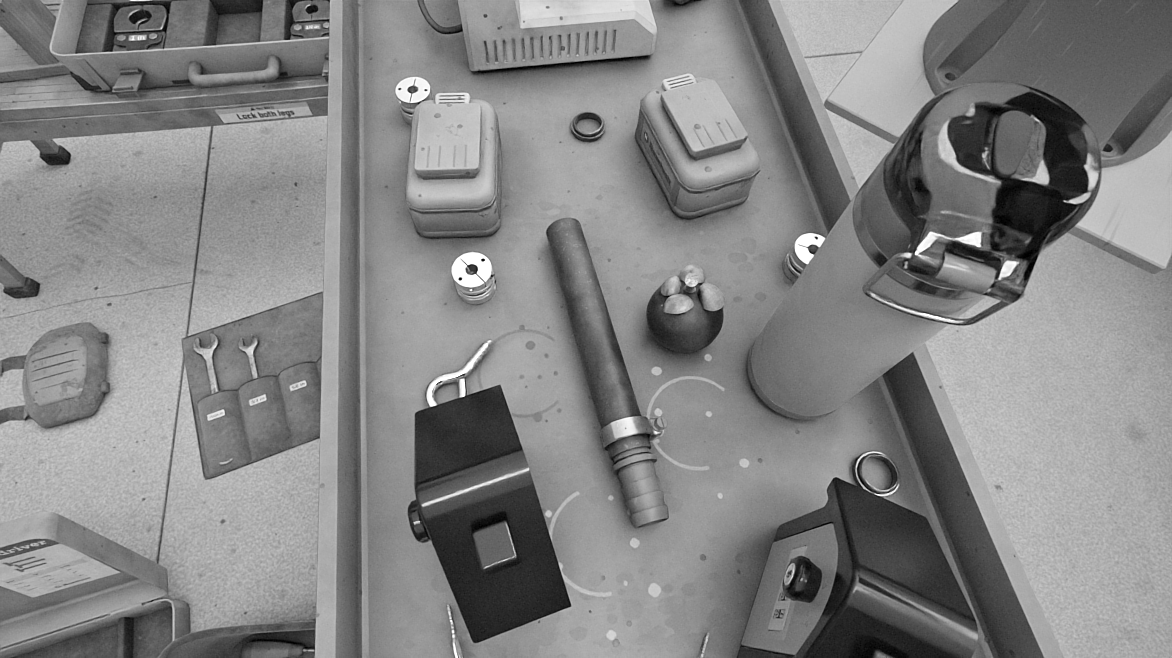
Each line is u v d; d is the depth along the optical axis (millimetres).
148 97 970
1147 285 1462
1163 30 481
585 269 476
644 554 418
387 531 420
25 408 1248
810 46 1775
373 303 493
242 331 1348
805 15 1829
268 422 1245
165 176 1520
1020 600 370
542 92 593
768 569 404
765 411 463
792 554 366
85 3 996
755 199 546
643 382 470
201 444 1241
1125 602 1168
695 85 515
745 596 409
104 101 964
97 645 1085
